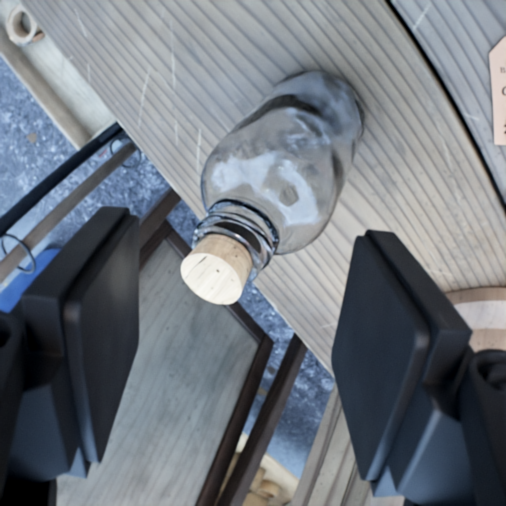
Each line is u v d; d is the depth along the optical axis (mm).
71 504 563
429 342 55
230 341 969
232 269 104
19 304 63
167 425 761
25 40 917
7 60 954
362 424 71
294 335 1055
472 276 198
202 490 752
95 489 605
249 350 1004
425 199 184
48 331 52
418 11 136
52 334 52
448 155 167
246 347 1000
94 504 591
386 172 184
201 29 171
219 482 784
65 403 54
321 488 310
